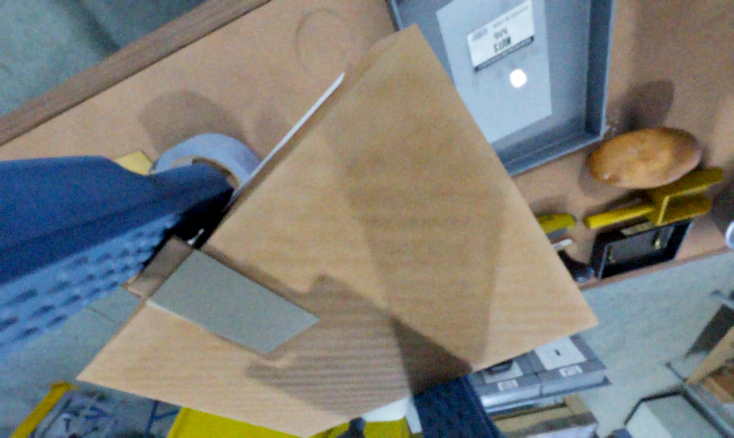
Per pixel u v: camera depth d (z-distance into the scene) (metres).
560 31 0.254
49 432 2.974
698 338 2.648
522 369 0.372
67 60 1.000
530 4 0.231
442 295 0.054
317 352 0.065
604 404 3.600
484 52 0.250
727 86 0.298
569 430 1.371
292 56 0.255
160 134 0.290
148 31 0.965
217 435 0.844
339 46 0.253
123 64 0.250
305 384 0.076
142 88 0.263
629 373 3.045
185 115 0.280
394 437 0.925
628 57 0.275
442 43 0.254
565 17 0.248
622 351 2.708
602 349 2.654
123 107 0.272
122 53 0.245
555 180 0.357
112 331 1.980
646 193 0.372
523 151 0.325
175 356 0.065
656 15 0.255
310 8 0.235
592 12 0.243
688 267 1.972
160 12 0.937
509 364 0.364
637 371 3.026
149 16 0.941
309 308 0.055
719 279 2.086
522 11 0.234
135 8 0.926
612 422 4.100
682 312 2.339
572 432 1.391
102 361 0.065
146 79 0.259
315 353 0.066
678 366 3.017
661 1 0.248
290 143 0.053
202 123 0.286
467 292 0.054
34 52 0.980
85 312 1.837
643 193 0.377
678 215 0.369
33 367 2.193
